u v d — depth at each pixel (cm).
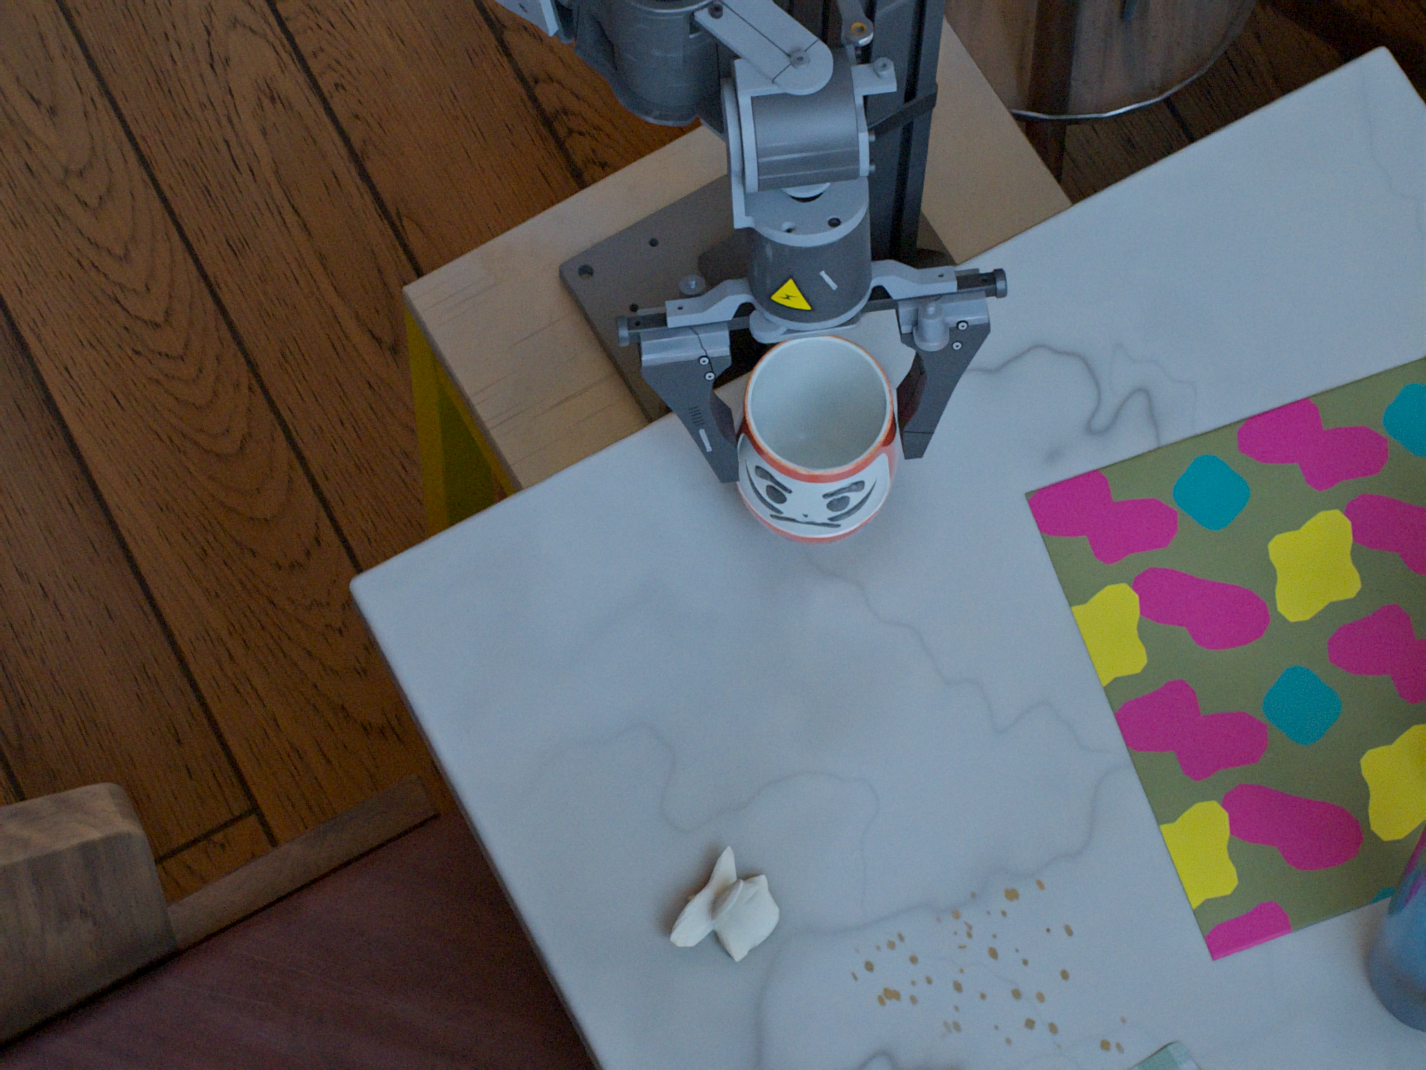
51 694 273.1
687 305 183.5
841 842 189.5
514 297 232.3
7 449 280.4
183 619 275.5
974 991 186.6
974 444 198.0
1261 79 294.2
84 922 208.9
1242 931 187.9
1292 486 197.2
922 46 196.7
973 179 236.0
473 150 290.7
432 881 217.6
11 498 278.9
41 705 272.8
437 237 287.8
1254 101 293.4
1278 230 203.1
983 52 280.0
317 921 216.6
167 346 283.9
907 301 184.0
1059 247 202.5
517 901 188.2
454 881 217.6
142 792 270.4
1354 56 291.0
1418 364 200.0
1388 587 195.1
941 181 235.9
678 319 183.3
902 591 194.7
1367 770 191.3
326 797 270.4
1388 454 198.0
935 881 188.8
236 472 280.0
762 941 187.4
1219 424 198.6
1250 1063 185.5
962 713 192.2
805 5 193.9
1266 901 188.5
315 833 222.4
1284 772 191.1
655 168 235.9
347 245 287.4
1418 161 204.8
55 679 273.5
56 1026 214.6
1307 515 196.6
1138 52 280.2
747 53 173.7
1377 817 190.3
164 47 293.7
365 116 291.7
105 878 205.8
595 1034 185.5
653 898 188.2
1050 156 277.6
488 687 192.4
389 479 280.0
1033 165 236.4
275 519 278.6
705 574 194.9
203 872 268.1
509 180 289.7
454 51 294.0
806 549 195.5
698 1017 185.9
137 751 271.5
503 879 188.8
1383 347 200.5
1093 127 292.3
